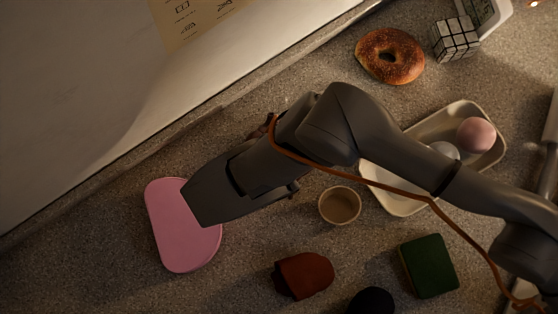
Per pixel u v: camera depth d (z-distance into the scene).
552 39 1.174
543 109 1.154
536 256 0.683
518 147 1.144
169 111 1.062
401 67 1.139
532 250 0.684
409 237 1.123
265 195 0.897
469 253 1.117
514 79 1.163
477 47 1.121
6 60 0.621
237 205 0.904
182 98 1.044
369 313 1.053
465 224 1.125
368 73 1.169
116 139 1.026
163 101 1.002
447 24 1.122
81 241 1.131
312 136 0.697
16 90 0.687
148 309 1.111
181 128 1.118
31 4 0.564
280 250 1.124
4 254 1.129
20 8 0.559
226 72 1.060
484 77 1.165
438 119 1.144
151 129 1.088
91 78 0.776
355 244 1.123
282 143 0.789
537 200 0.676
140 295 1.115
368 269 1.116
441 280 1.080
